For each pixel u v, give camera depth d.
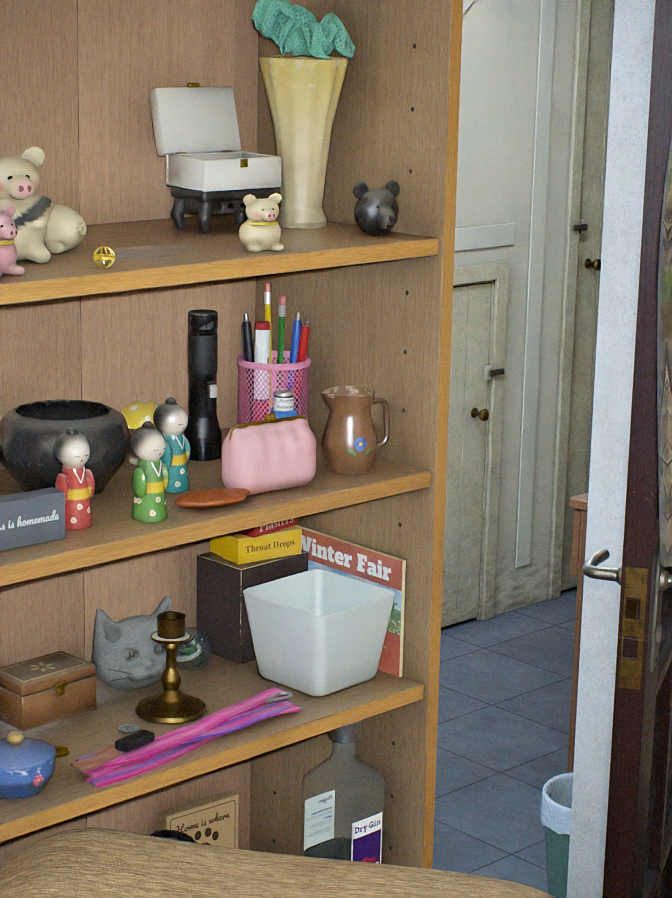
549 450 5.489
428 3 1.912
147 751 1.840
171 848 1.569
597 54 5.304
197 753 1.865
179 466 1.894
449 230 1.949
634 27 2.976
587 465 5.627
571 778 3.683
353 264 1.872
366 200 1.940
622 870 2.264
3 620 2.016
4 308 1.943
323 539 2.142
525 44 5.091
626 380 3.093
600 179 5.417
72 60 1.943
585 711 3.267
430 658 2.055
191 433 2.024
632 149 3.015
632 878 2.263
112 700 1.998
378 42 1.971
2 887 1.524
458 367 5.149
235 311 2.160
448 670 5.008
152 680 2.028
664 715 2.521
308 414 2.106
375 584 2.089
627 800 2.242
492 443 5.286
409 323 1.999
